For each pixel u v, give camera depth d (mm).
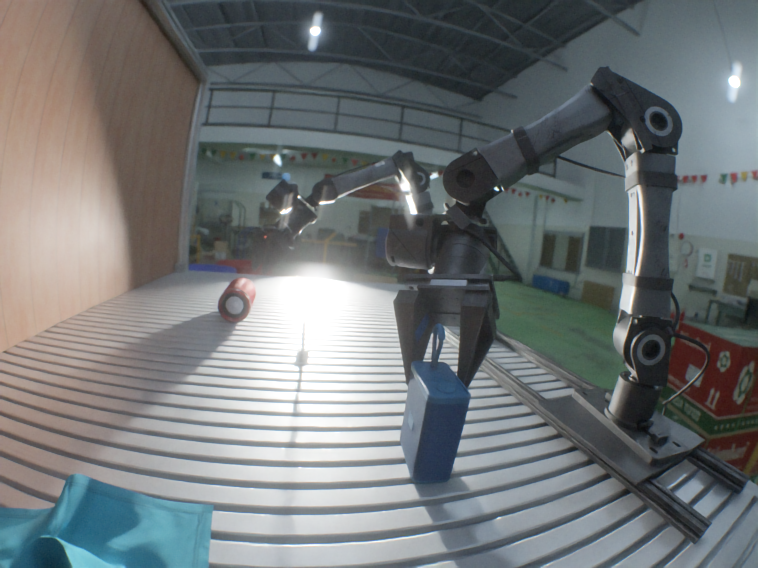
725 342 883
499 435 368
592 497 243
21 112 296
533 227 9941
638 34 4832
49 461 186
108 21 432
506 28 7947
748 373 787
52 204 447
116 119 618
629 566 150
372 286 1375
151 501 195
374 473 291
